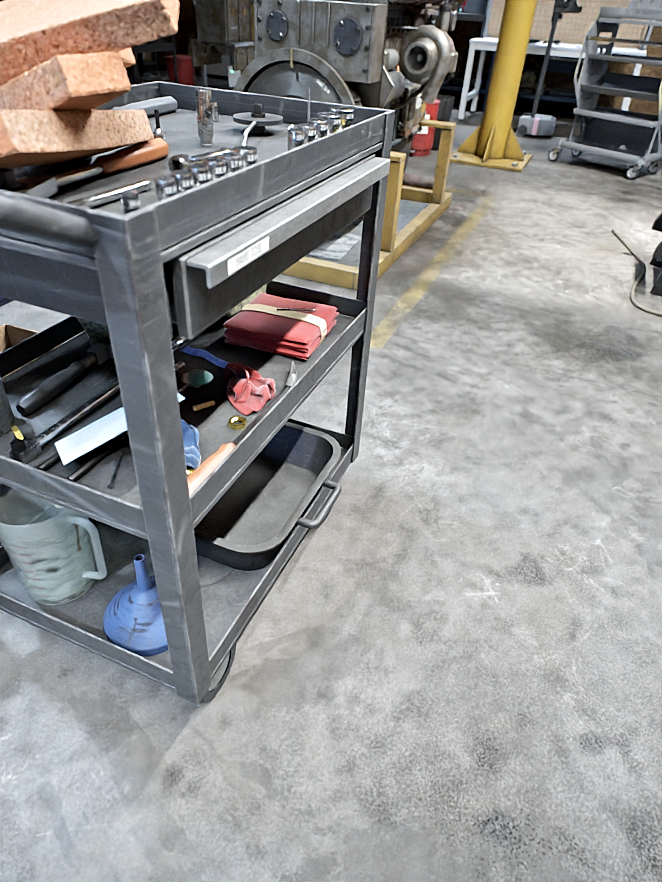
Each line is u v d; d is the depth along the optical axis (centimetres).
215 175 65.5
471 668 115.1
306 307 114.0
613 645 121.0
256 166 63.7
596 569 137.1
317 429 141.7
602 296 267.1
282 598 126.0
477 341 225.9
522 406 191.0
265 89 236.3
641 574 136.6
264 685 110.1
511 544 142.0
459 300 255.8
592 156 516.1
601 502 155.7
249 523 119.4
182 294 58.0
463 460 167.0
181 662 84.9
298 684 110.6
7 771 96.2
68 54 58.1
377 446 170.1
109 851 88.2
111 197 62.5
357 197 93.8
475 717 107.3
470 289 266.2
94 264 51.3
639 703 111.2
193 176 62.9
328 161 80.4
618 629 124.1
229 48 443.4
